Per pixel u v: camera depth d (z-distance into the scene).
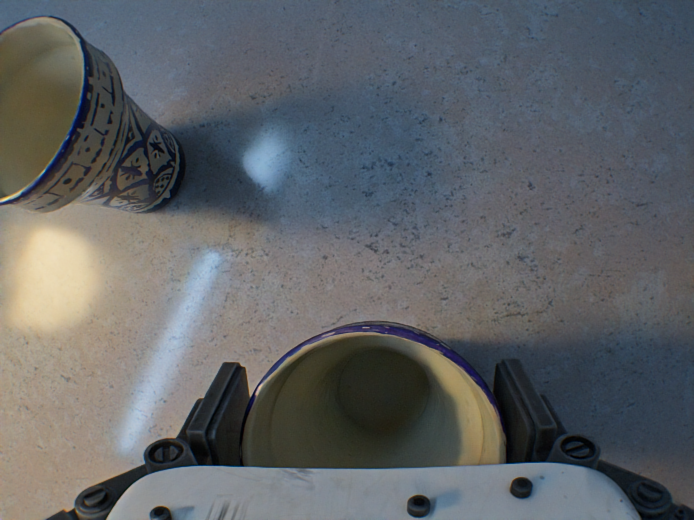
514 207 0.250
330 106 0.263
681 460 0.232
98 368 0.269
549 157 0.249
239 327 0.262
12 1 0.296
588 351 0.242
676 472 0.231
